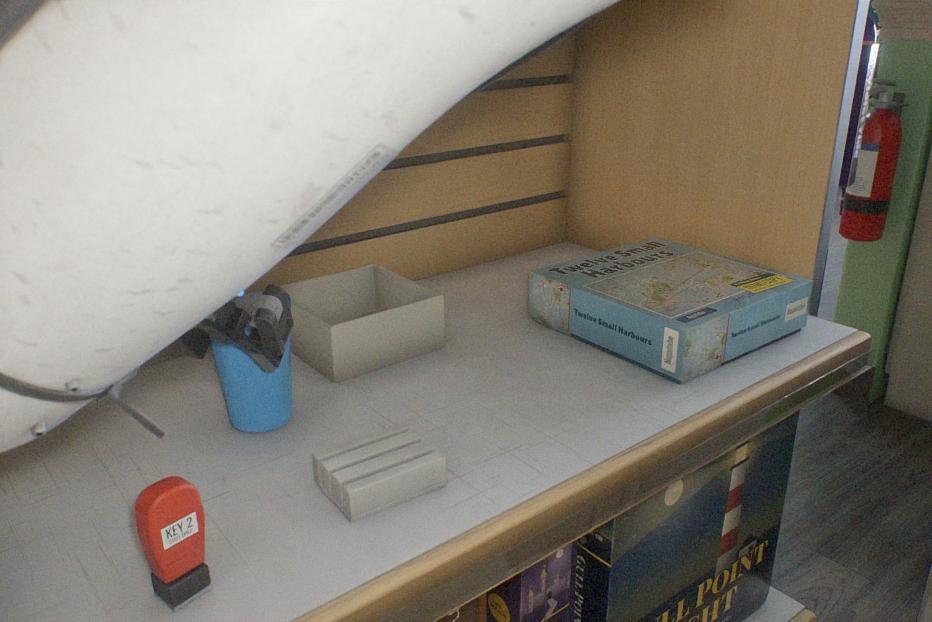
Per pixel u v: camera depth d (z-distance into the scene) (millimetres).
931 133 2001
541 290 801
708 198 905
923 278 2085
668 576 764
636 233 1002
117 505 528
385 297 830
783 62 796
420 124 222
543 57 980
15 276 198
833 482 1894
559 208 1076
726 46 842
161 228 199
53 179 189
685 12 871
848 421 2167
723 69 851
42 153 188
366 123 205
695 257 847
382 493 515
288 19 184
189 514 431
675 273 798
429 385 690
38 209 192
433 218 960
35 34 188
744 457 792
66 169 189
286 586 454
